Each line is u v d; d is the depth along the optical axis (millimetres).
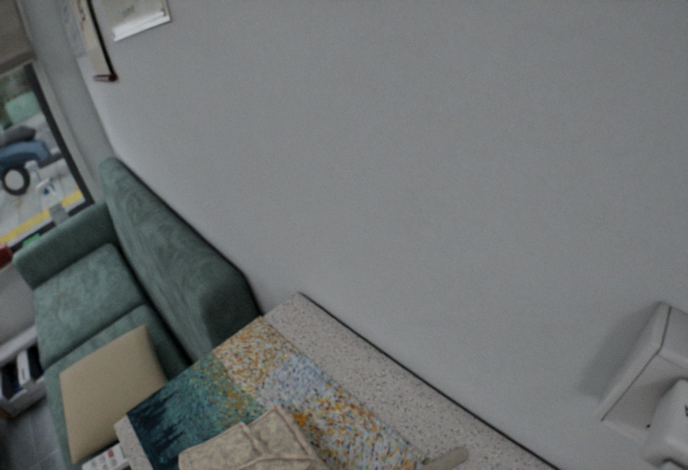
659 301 155
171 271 812
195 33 390
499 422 334
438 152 231
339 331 481
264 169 437
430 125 225
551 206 187
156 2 417
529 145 179
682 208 127
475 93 188
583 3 119
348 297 446
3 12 1026
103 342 1099
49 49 1262
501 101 179
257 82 348
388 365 428
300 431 363
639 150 133
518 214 208
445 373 366
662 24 98
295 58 286
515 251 223
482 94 185
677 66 102
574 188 170
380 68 229
